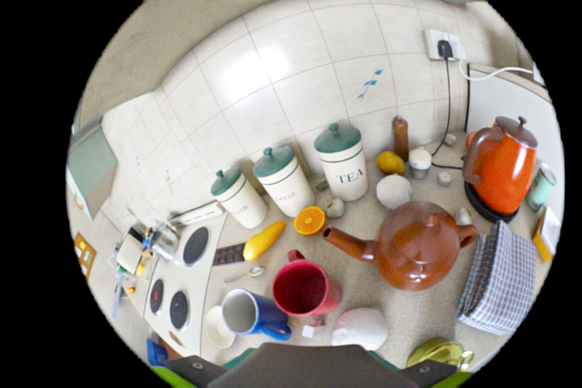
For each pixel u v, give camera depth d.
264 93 0.310
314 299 0.216
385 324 0.126
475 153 0.159
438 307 0.127
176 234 0.480
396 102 0.344
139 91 0.150
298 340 0.160
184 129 0.323
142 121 0.253
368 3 0.164
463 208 0.194
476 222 0.188
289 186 0.324
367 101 0.343
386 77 0.299
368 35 0.228
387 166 0.352
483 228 0.169
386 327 0.122
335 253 0.279
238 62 0.248
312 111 0.353
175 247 0.436
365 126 0.389
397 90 0.321
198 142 0.359
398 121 0.336
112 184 0.350
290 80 0.298
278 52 0.250
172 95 0.248
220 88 0.280
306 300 0.217
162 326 0.151
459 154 0.332
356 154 0.290
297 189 0.340
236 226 0.430
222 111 0.319
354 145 0.274
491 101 0.200
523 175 0.080
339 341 0.119
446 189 0.279
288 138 0.394
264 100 0.322
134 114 0.223
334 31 0.224
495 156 0.138
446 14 0.120
